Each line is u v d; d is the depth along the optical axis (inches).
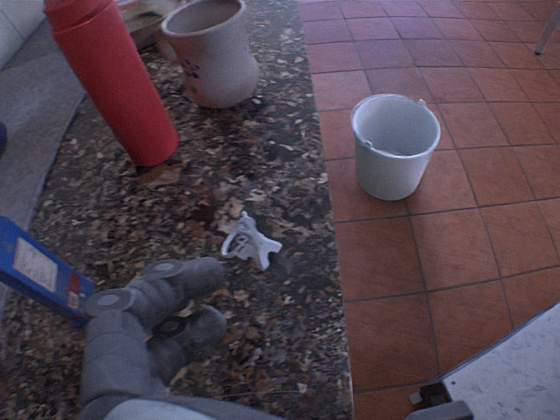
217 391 8.12
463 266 44.32
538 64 65.47
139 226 11.15
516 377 25.64
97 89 9.16
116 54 8.64
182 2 16.72
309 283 9.39
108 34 8.08
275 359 8.41
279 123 12.74
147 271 6.13
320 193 10.87
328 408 7.57
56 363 8.85
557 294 39.14
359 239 48.93
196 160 12.33
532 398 24.35
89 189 12.43
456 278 43.62
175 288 6.06
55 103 16.10
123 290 5.37
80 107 15.65
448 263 44.94
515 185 49.61
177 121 13.64
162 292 5.72
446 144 55.79
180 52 10.87
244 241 9.36
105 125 14.38
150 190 11.90
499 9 80.54
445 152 54.93
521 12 78.91
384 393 37.47
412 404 36.07
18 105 17.13
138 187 12.07
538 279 40.93
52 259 8.11
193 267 6.41
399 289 44.27
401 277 45.09
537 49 66.30
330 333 8.58
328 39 76.63
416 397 34.79
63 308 8.20
